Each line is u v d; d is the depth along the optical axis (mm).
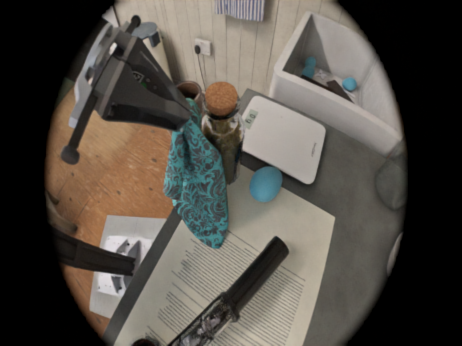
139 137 1518
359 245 308
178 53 1445
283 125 417
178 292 283
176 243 319
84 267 371
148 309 270
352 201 348
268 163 374
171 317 266
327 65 831
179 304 275
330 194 356
